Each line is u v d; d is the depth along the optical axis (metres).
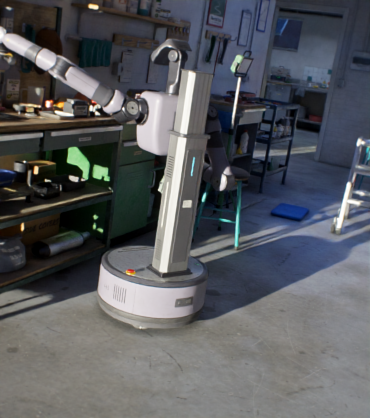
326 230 4.999
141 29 4.289
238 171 4.141
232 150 5.248
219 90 5.745
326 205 5.922
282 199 5.904
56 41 3.306
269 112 12.710
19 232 3.257
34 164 3.406
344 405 2.409
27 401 2.137
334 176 7.621
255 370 2.579
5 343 2.503
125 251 3.023
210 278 3.558
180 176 2.657
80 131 2.963
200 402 2.285
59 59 2.488
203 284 2.845
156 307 2.718
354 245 4.680
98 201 3.324
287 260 4.088
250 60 4.482
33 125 2.680
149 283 2.691
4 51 2.578
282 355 2.747
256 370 2.581
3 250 2.914
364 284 3.838
